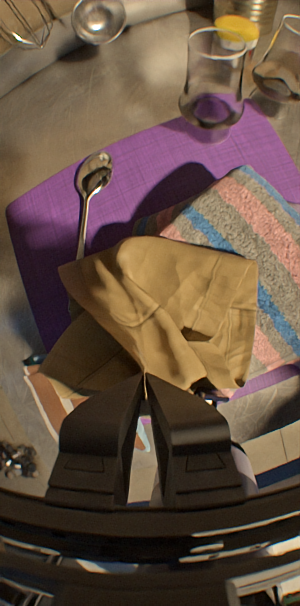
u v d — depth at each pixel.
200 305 0.186
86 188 0.234
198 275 0.172
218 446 0.059
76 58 0.249
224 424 0.062
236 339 0.179
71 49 0.244
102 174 0.231
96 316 0.175
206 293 0.178
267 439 1.027
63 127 0.259
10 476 1.358
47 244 0.267
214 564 0.050
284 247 0.145
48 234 0.266
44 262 0.269
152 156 0.237
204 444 0.059
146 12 0.205
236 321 0.175
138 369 0.202
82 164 0.253
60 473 0.051
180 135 0.229
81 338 0.217
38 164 0.268
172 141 0.231
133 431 0.098
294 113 0.200
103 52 0.241
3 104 0.279
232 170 0.164
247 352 0.178
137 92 0.236
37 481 1.356
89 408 0.075
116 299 0.228
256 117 0.209
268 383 0.226
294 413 0.223
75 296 0.195
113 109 0.244
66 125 0.258
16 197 0.277
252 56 0.186
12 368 0.292
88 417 0.067
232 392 0.196
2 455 1.331
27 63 0.237
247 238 0.157
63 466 0.054
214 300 0.177
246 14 0.157
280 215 0.145
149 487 1.176
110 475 0.052
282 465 0.231
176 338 0.183
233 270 0.152
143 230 0.226
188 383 0.177
